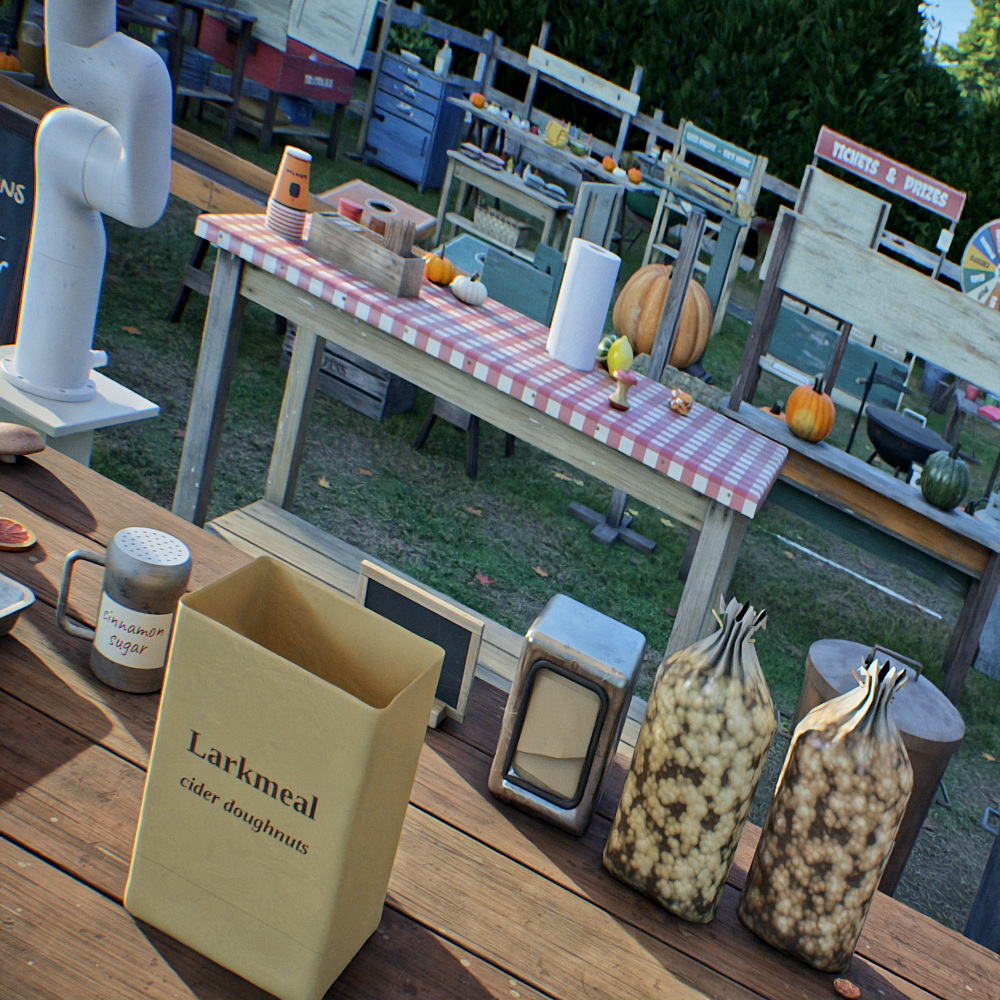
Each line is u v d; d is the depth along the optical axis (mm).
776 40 15850
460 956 989
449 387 2801
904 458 7409
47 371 1712
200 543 1405
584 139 15878
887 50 15898
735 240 8333
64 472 1416
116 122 1599
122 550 1075
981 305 4716
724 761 1109
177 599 1106
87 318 1725
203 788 849
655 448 2688
